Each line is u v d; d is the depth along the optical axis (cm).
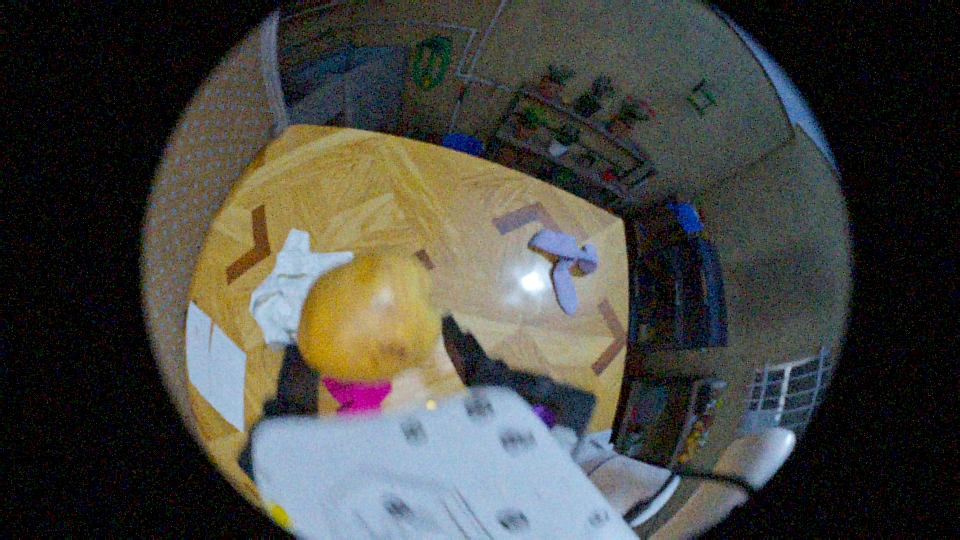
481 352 10.1
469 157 56.9
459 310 43.2
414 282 9.5
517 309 47.5
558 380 45.2
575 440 5.7
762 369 56.2
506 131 127.6
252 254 28.9
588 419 6.5
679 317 109.2
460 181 53.1
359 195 42.8
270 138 35.4
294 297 28.3
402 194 46.6
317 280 7.9
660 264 192.3
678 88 72.0
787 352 38.7
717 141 92.2
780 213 62.2
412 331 8.6
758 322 74.5
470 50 88.2
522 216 56.0
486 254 49.1
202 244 20.1
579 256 51.2
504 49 85.7
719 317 85.7
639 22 36.5
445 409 5.2
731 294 106.4
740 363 77.3
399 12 48.3
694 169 130.8
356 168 44.3
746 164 90.0
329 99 58.0
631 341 145.9
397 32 66.9
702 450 61.9
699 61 40.4
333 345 6.7
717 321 84.6
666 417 114.7
